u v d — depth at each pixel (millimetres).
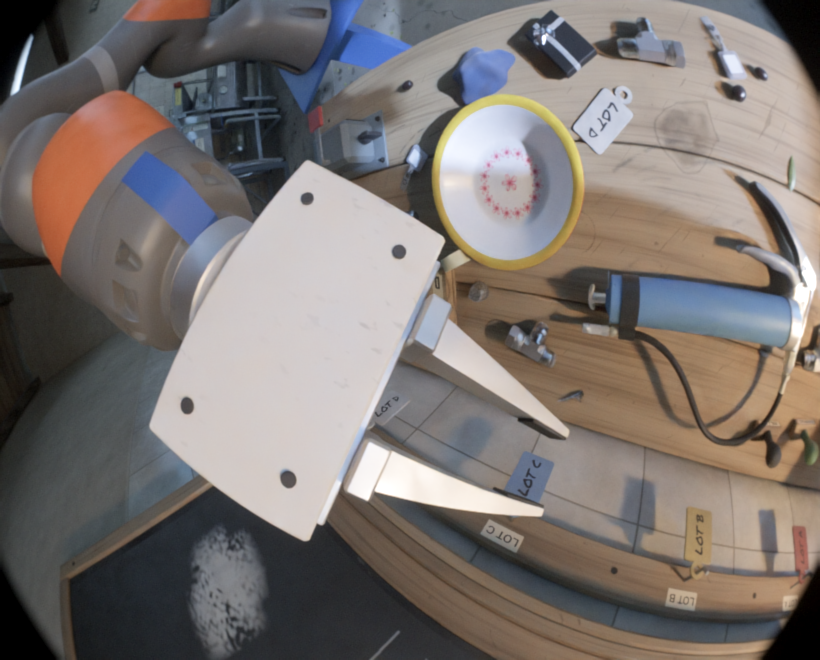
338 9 338
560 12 163
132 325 73
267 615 171
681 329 196
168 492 323
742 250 119
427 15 872
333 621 178
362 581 221
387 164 456
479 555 253
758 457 124
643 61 133
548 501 294
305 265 99
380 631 170
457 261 386
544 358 370
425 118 371
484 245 362
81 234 50
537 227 316
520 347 389
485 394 134
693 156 144
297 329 93
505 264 340
